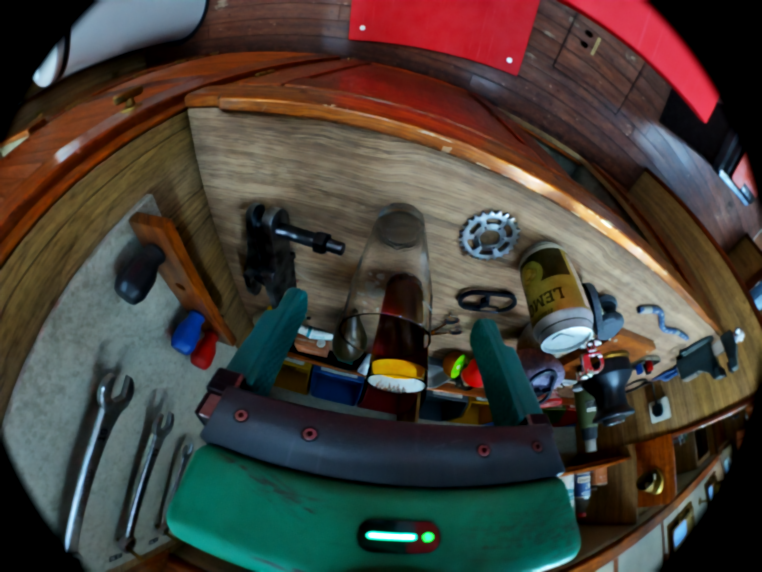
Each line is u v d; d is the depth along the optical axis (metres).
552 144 0.676
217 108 0.176
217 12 0.490
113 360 0.156
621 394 0.326
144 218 0.156
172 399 0.263
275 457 0.051
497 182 0.203
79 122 0.127
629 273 0.235
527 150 0.244
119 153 0.121
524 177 0.176
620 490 0.470
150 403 0.215
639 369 0.408
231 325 0.454
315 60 0.458
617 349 0.354
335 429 0.061
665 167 0.591
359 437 0.060
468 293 0.324
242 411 0.060
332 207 0.263
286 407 0.065
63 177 0.084
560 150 0.681
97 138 0.105
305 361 0.614
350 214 0.267
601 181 0.583
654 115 0.459
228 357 0.444
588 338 0.184
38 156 0.084
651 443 0.442
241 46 0.638
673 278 0.196
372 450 0.057
